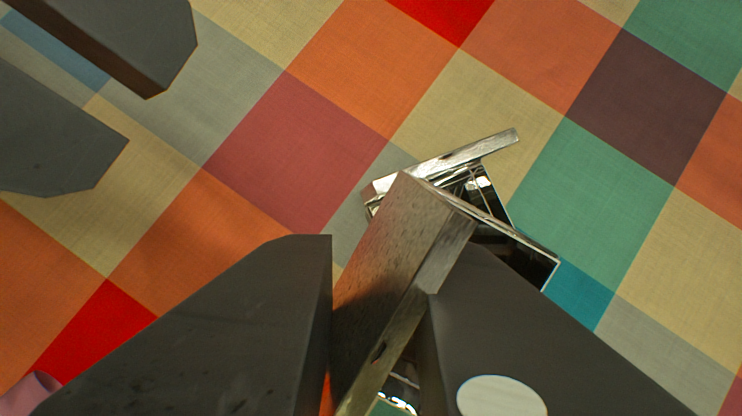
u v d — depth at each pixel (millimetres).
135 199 243
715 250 254
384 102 263
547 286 245
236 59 264
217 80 261
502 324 86
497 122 264
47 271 232
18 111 76
